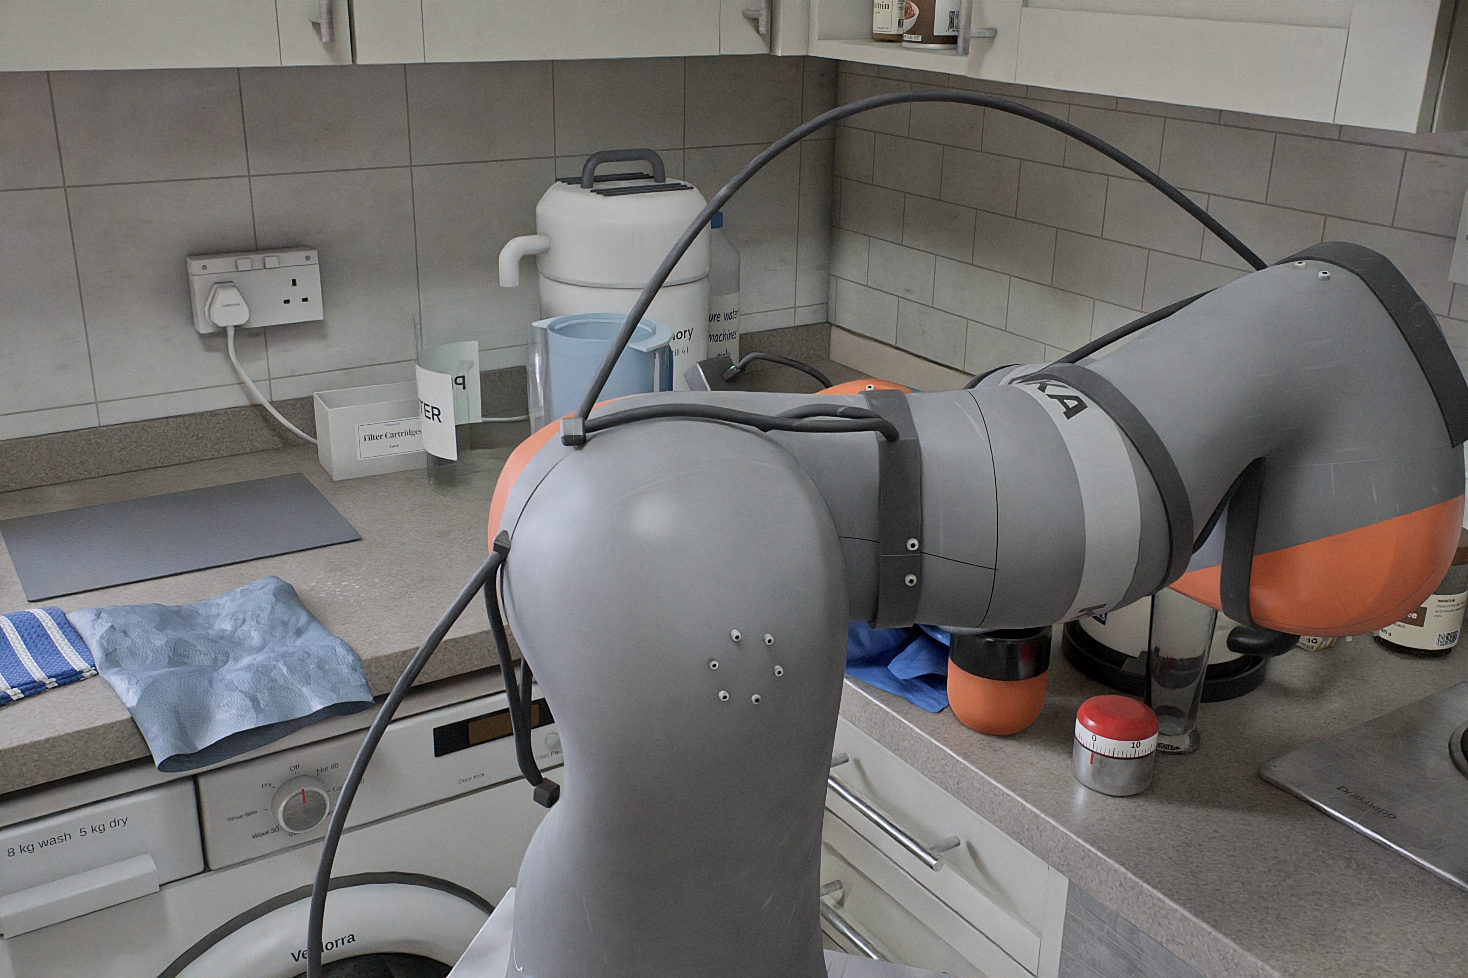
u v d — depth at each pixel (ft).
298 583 4.850
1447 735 4.023
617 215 5.433
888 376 7.185
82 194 5.411
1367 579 2.738
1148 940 3.506
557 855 2.423
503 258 5.511
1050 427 2.509
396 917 4.614
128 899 4.146
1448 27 3.513
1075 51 4.427
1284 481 2.753
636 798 2.230
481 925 4.841
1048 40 4.511
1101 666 4.279
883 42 5.532
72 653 4.314
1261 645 4.102
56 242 5.413
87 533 5.187
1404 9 3.543
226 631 4.464
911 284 6.873
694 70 6.633
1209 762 3.909
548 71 6.251
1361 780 3.795
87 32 4.340
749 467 2.263
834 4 5.575
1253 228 5.230
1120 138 5.666
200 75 5.506
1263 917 3.296
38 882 4.078
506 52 5.052
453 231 6.237
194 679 4.161
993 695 3.917
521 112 6.241
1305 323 2.667
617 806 2.256
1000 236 6.315
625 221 5.428
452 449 5.498
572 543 2.207
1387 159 4.760
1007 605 2.541
